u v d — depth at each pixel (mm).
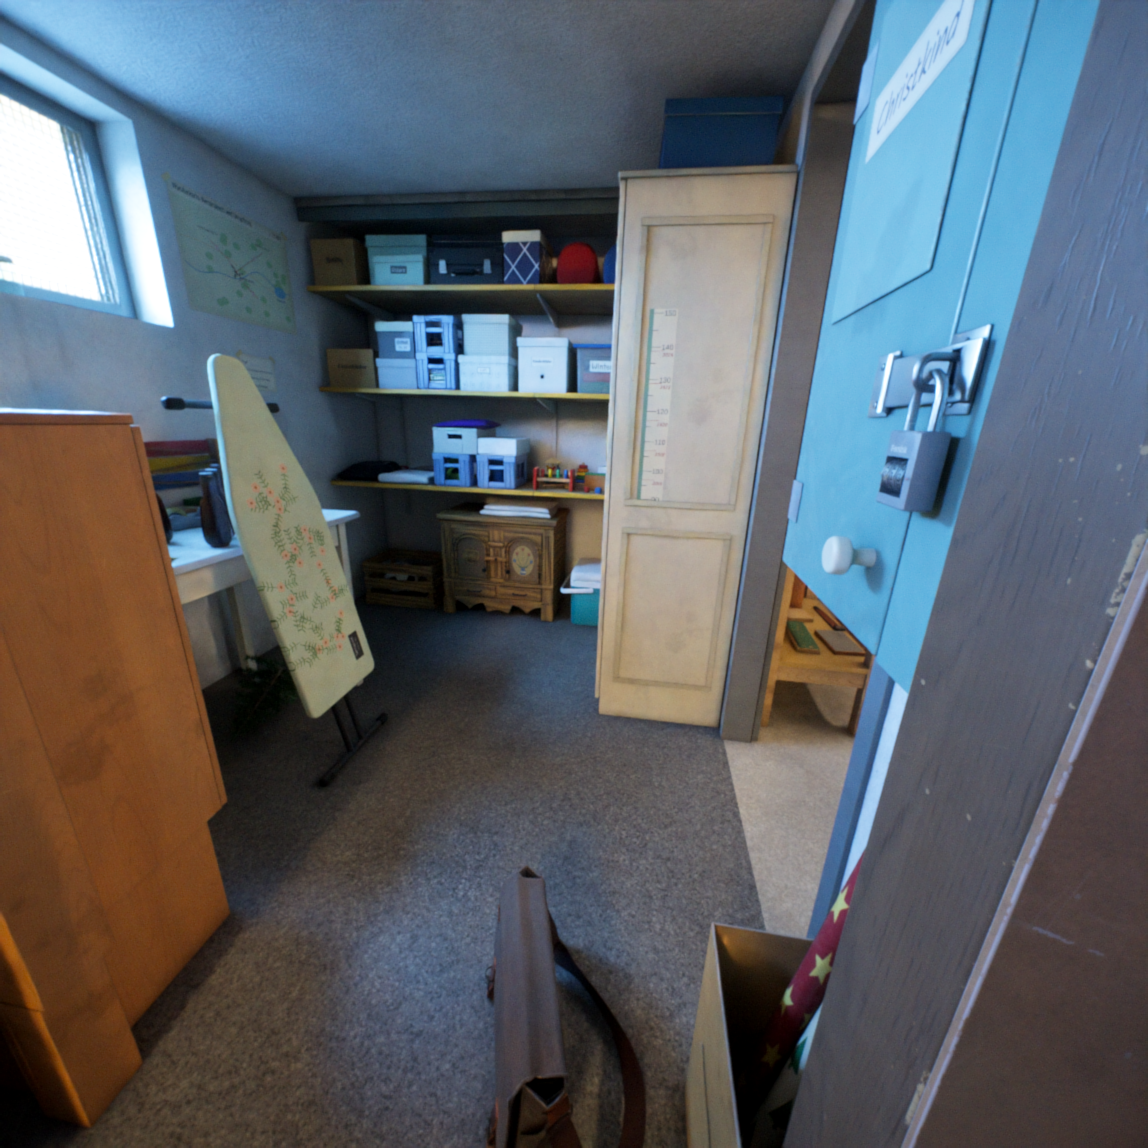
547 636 2749
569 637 2745
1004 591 150
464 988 1039
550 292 2413
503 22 1298
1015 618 145
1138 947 135
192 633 2050
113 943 821
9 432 696
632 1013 1005
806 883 1305
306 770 1658
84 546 800
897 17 344
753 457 1641
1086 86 134
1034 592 139
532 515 2795
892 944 196
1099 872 130
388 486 2784
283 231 2371
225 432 1352
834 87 1220
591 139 1822
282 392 2443
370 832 1420
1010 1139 164
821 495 429
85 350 1590
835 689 2287
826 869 841
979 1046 154
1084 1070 151
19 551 717
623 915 1204
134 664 895
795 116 1510
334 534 1941
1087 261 130
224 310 2083
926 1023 171
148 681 923
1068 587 128
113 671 859
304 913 1184
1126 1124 155
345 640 1710
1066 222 138
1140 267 115
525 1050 726
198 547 1408
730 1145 556
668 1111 863
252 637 2372
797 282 1406
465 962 1089
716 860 1365
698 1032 801
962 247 252
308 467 2671
